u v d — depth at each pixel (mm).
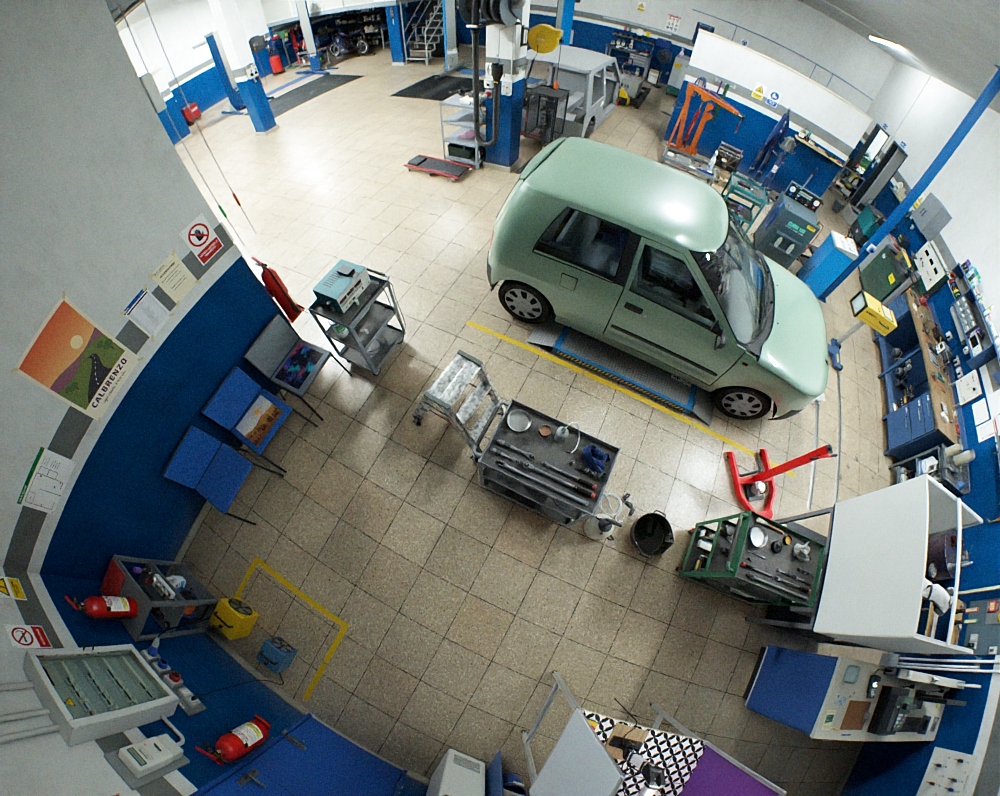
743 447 3056
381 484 2839
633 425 3122
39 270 814
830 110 3291
